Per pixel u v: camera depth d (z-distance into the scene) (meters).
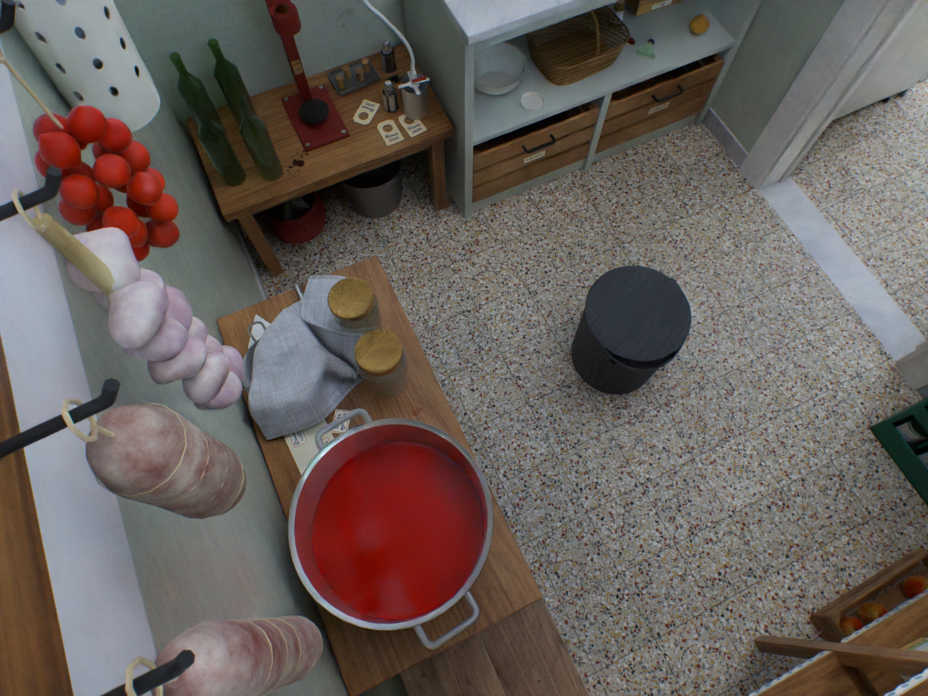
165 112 1.761
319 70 2.085
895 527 1.941
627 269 1.909
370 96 2.043
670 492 1.985
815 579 1.883
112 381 0.322
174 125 1.832
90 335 0.575
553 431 2.064
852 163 2.486
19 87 0.675
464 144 2.003
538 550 1.918
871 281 2.279
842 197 2.423
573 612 1.850
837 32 1.843
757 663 1.796
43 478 0.403
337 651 0.949
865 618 1.793
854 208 2.403
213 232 1.666
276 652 0.409
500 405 2.100
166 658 0.327
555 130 2.154
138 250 0.639
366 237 2.359
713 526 1.944
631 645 1.815
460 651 1.362
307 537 0.936
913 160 2.490
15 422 0.358
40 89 0.743
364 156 1.948
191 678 0.319
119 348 0.632
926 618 1.448
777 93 2.161
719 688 1.772
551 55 2.141
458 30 1.628
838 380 2.130
